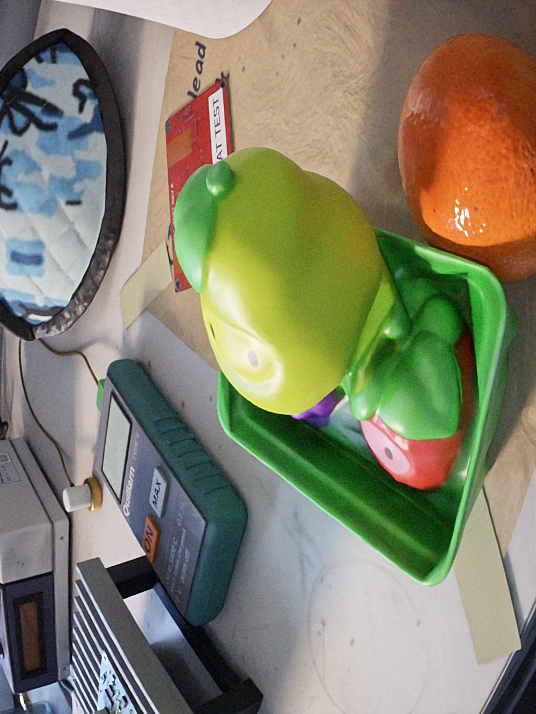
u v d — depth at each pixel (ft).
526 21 0.509
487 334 0.440
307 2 0.771
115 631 0.956
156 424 1.039
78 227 1.189
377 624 0.752
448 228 0.458
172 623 1.184
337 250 0.436
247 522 0.960
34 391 1.780
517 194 0.404
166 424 1.042
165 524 1.001
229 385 0.729
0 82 1.076
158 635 1.239
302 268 0.421
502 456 0.594
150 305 1.152
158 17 0.823
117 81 1.236
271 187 0.409
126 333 1.246
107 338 1.322
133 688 0.912
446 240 0.471
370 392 0.510
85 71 1.157
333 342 0.443
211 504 0.918
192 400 1.062
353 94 0.724
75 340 1.475
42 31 1.673
